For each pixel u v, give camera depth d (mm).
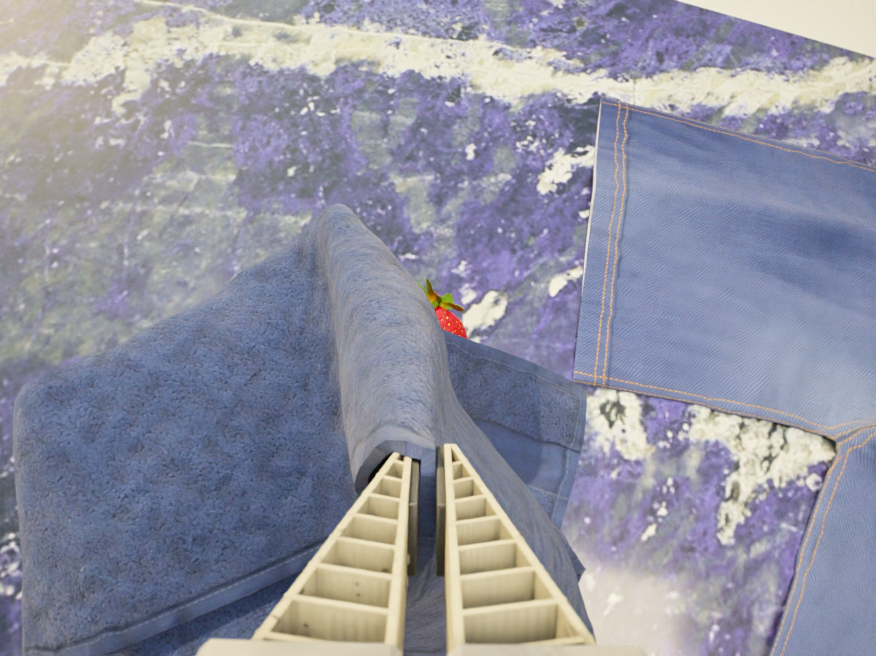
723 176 414
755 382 366
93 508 275
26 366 324
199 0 418
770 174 422
